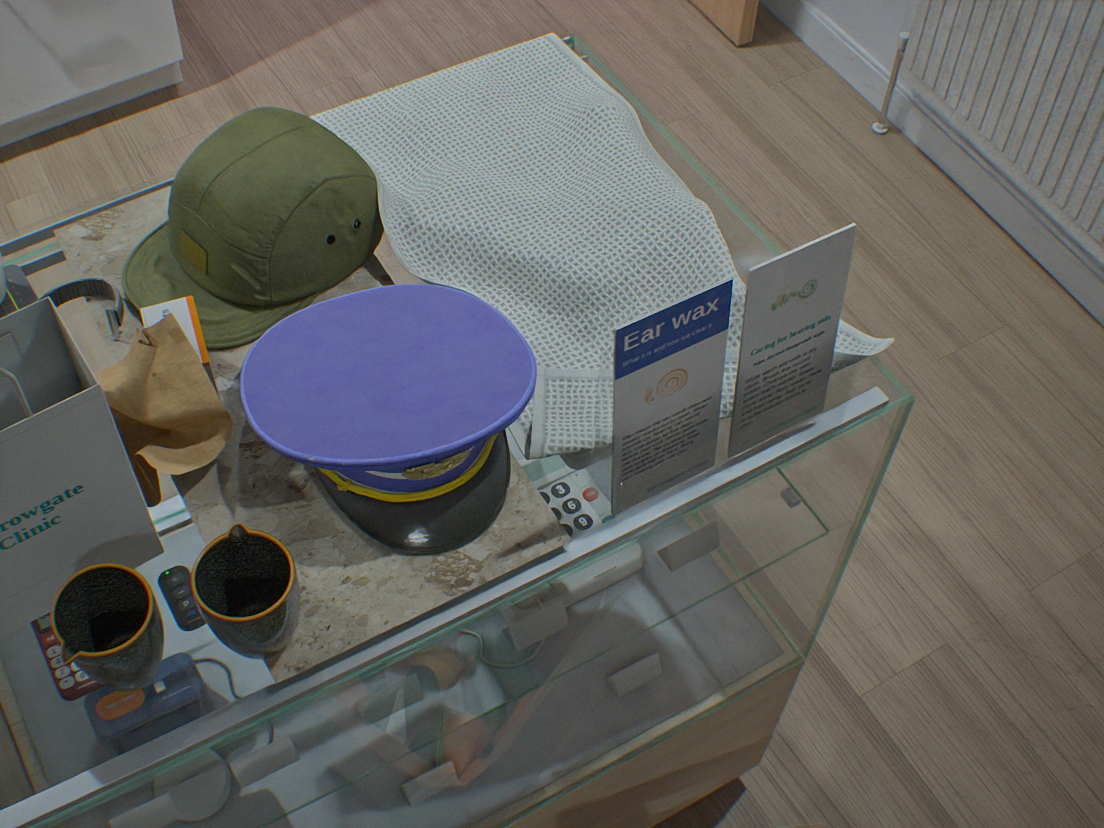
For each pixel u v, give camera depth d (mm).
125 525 995
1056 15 2182
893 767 1942
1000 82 2375
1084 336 2466
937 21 2451
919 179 2710
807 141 2767
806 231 2607
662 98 2835
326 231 1173
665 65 2903
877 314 2482
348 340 1128
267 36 2932
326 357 1111
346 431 1024
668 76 2880
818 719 1988
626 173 1254
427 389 1066
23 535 932
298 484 1092
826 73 2907
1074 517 2218
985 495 2242
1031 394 2378
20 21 2449
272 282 1172
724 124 2791
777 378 1075
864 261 2564
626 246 1190
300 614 1020
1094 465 2285
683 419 1041
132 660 918
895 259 2570
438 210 1230
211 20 2966
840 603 2110
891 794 1916
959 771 1938
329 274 1205
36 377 966
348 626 1015
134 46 2633
